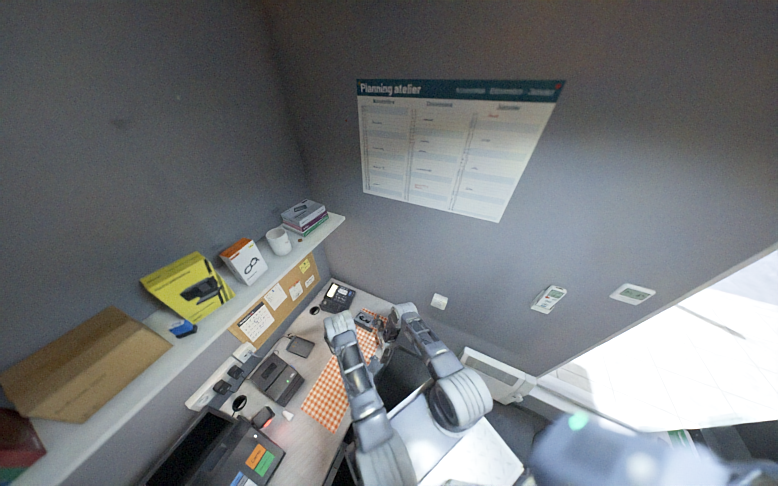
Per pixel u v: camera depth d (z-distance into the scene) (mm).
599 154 547
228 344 989
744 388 1700
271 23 712
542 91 522
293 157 992
